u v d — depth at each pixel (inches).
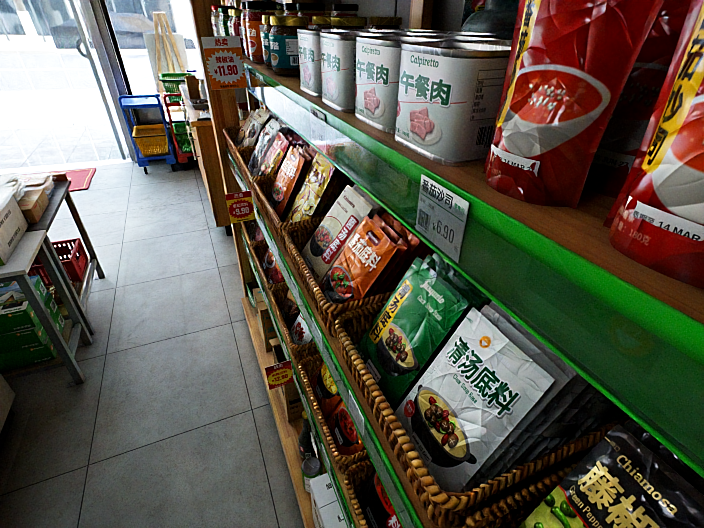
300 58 21.92
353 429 34.82
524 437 17.14
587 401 17.81
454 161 11.46
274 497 53.56
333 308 24.95
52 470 56.80
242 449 59.31
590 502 12.70
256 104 101.15
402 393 21.09
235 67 32.06
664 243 6.58
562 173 8.71
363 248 27.60
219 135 64.46
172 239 113.78
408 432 19.82
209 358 74.74
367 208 29.94
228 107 62.86
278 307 48.94
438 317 20.33
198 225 121.47
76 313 73.35
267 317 65.24
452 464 17.34
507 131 9.23
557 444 19.24
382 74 14.11
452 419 18.00
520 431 16.32
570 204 9.08
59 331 70.35
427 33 19.39
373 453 21.88
